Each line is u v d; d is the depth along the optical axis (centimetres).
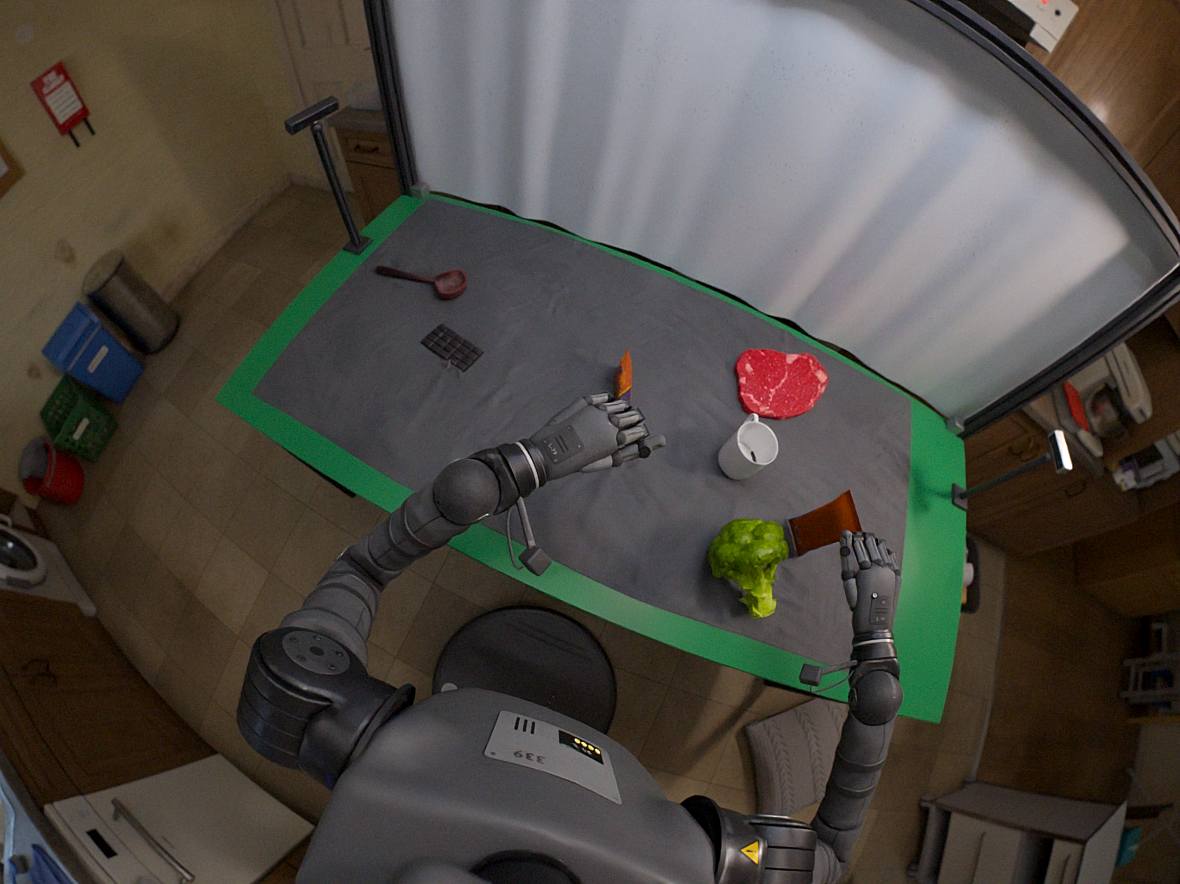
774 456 69.3
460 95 75.5
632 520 71.6
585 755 32.5
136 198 125.3
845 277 78.0
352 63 135.9
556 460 45.8
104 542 117.8
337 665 28.0
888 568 45.0
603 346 86.3
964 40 28.3
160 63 93.7
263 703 22.4
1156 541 97.8
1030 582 153.7
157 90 101.9
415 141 90.1
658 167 76.7
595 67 61.2
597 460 46.8
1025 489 113.1
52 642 64.1
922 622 66.9
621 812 24.7
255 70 143.8
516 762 26.8
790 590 68.5
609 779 29.6
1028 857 45.8
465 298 88.5
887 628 43.0
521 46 60.9
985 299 60.5
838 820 35.0
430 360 81.0
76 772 36.9
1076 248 39.2
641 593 66.5
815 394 85.3
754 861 21.0
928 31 30.8
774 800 101.7
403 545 47.6
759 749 112.8
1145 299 31.8
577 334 87.0
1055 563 160.2
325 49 129.7
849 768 36.3
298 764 22.0
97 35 54.6
